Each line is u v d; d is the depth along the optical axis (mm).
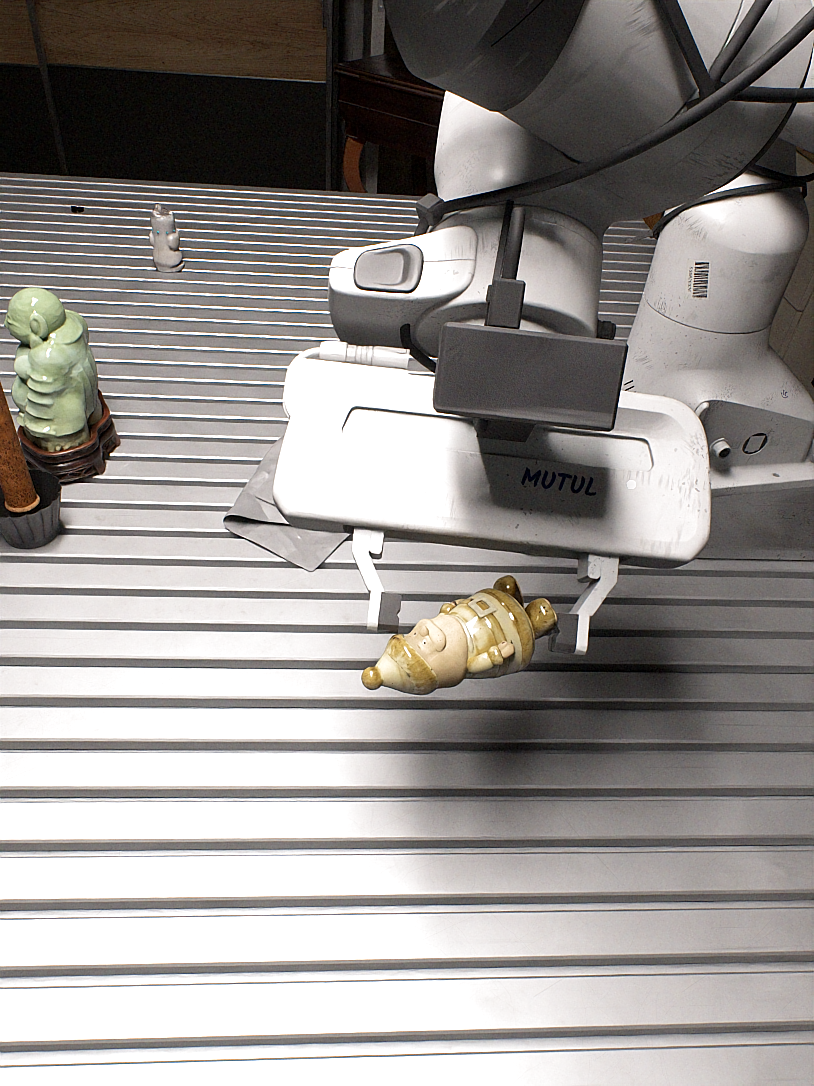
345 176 2353
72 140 2835
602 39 268
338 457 359
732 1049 393
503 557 651
